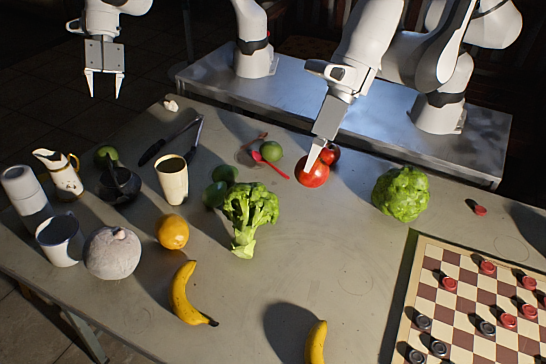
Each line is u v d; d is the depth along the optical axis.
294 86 1.465
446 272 0.877
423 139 1.235
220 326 0.782
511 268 0.889
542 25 2.114
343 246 0.938
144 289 0.840
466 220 1.009
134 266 0.829
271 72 1.522
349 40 0.694
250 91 1.430
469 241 0.958
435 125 1.245
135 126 1.284
